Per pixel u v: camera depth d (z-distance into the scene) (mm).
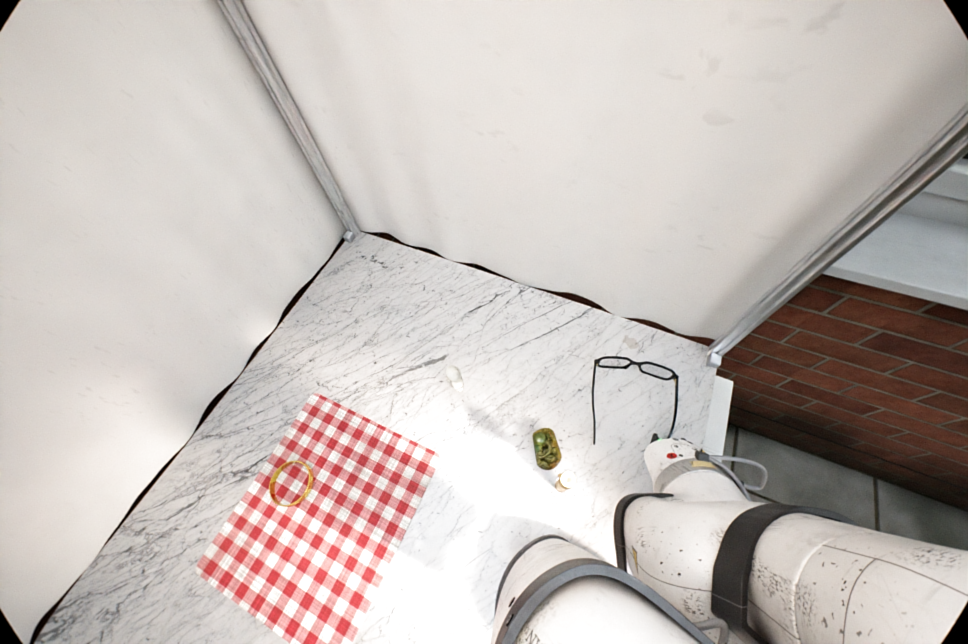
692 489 342
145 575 560
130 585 556
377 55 484
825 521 190
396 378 687
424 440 627
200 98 509
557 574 144
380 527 566
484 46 413
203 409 682
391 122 571
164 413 609
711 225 477
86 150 423
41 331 444
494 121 486
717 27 316
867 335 818
